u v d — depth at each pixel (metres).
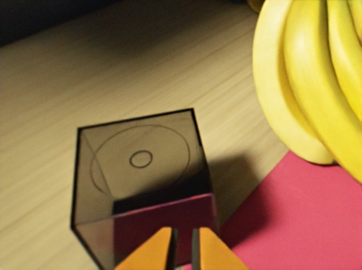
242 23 0.492
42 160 0.314
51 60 0.415
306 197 0.299
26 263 0.251
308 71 0.257
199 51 0.441
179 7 0.515
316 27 0.258
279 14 0.281
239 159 0.325
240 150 0.332
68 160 0.315
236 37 0.467
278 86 0.294
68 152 0.322
